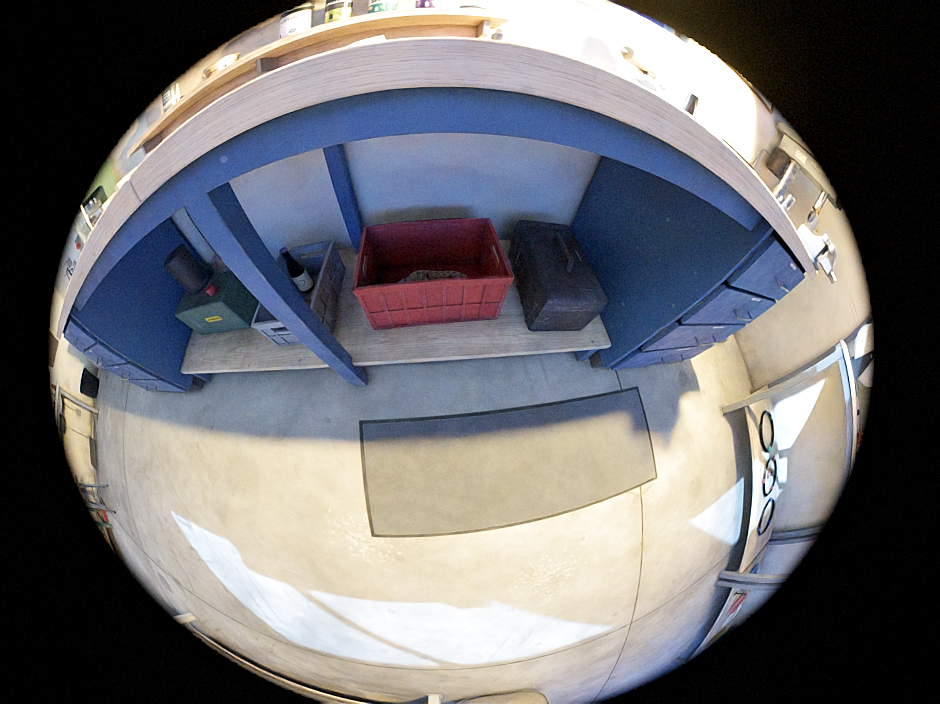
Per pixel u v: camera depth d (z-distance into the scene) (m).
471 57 0.060
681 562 0.498
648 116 0.080
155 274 0.450
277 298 0.349
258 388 0.815
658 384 0.919
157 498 0.423
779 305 0.661
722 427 0.818
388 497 0.687
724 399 0.892
